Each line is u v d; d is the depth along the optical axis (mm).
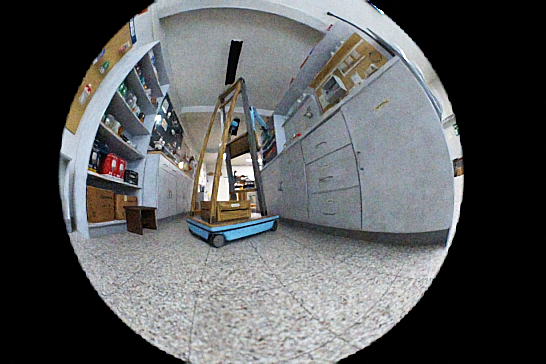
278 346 77
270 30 1198
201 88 2471
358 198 600
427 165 188
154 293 178
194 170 4423
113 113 565
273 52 1709
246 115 1261
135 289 139
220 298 264
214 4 459
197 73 1991
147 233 783
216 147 6147
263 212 1202
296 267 472
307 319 156
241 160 8525
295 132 2019
